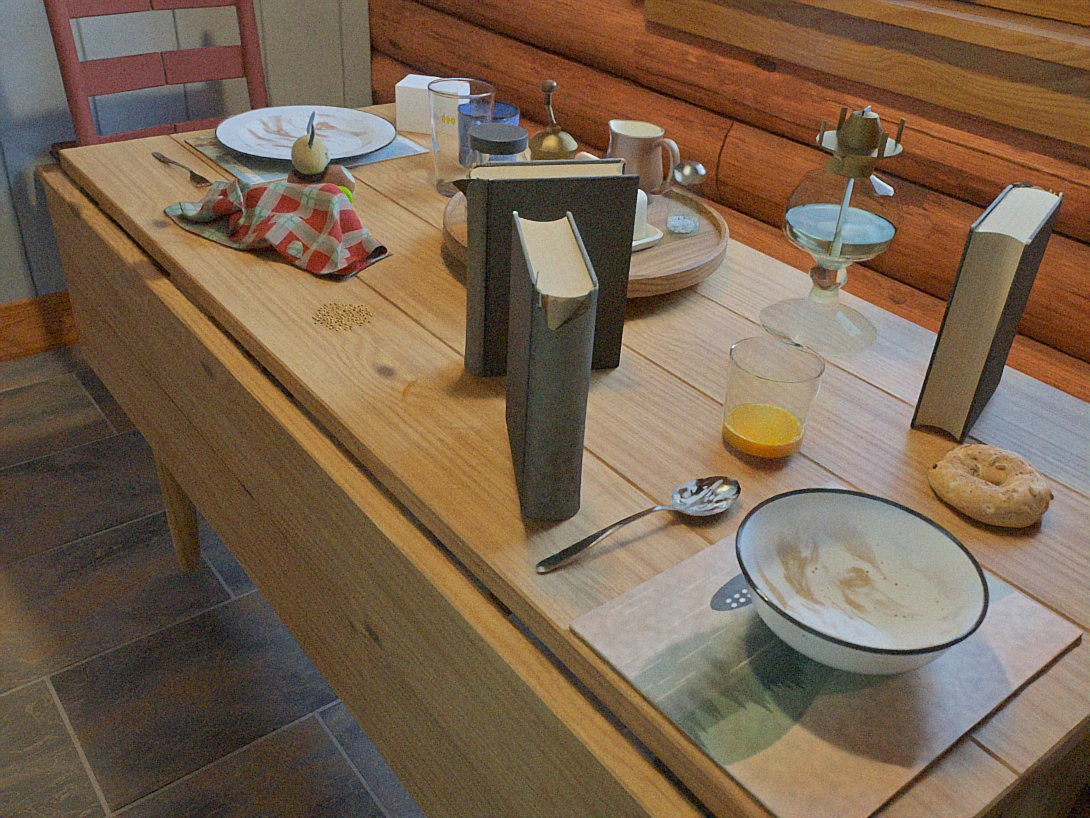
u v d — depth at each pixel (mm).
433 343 1019
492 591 752
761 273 1208
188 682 1590
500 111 1495
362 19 2545
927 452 898
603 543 768
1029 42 1237
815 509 735
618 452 872
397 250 1208
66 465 2048
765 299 1147
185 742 1495
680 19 1710
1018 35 1245
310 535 962
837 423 931
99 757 1467
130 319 1276
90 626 1681
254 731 1517
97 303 1398
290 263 1161
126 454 2090
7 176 2214
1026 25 1279
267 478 1018
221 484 1164
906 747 614
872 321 1114
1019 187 926
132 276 1205
